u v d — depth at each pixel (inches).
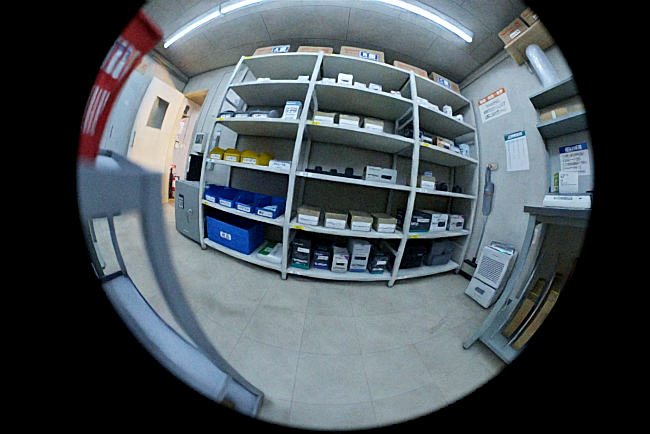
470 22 14.88
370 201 56.68
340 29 39.51
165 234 2.20
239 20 28.16
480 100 37.65
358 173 57.05
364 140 47.26
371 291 35.85
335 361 11.18
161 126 43.97
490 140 35.34
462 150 46.00
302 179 54.56
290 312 23.71
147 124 34.17
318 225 40.69
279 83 40.35
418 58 45.88
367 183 39.14
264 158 43.11
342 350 14.12
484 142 38.74
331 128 40.74
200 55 40.49
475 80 37.48
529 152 17.08
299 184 55.98
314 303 28.72
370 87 43.56
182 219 36.10
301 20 34.82
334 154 57.07
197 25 18.98
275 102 53.86
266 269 39.71
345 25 37.08
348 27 37.99
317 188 56.17
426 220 41.91
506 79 20.07
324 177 38.79
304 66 47.76
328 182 56.44
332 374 7.94
